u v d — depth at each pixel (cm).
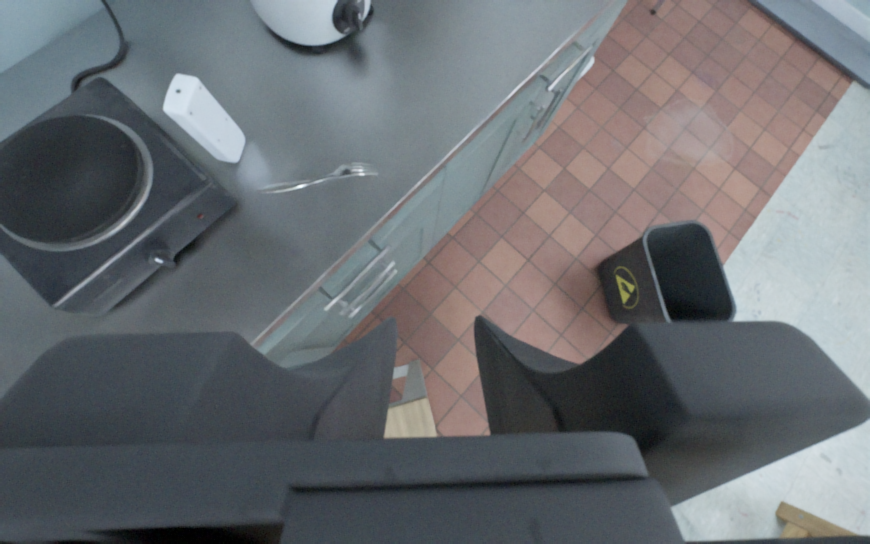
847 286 161.1
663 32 184.6
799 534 126.1
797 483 140.0
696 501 135.4
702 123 174.1
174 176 47.2
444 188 83.0
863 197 172.5
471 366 139.3
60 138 45.6
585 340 145.4
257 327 50.7
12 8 53.2
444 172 73.0
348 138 58.3
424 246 120.4
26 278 43.0
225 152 51.8
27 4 54.1
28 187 43.9
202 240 52.7
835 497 140.1
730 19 190.5
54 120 46.0
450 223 133.5
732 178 168.6
